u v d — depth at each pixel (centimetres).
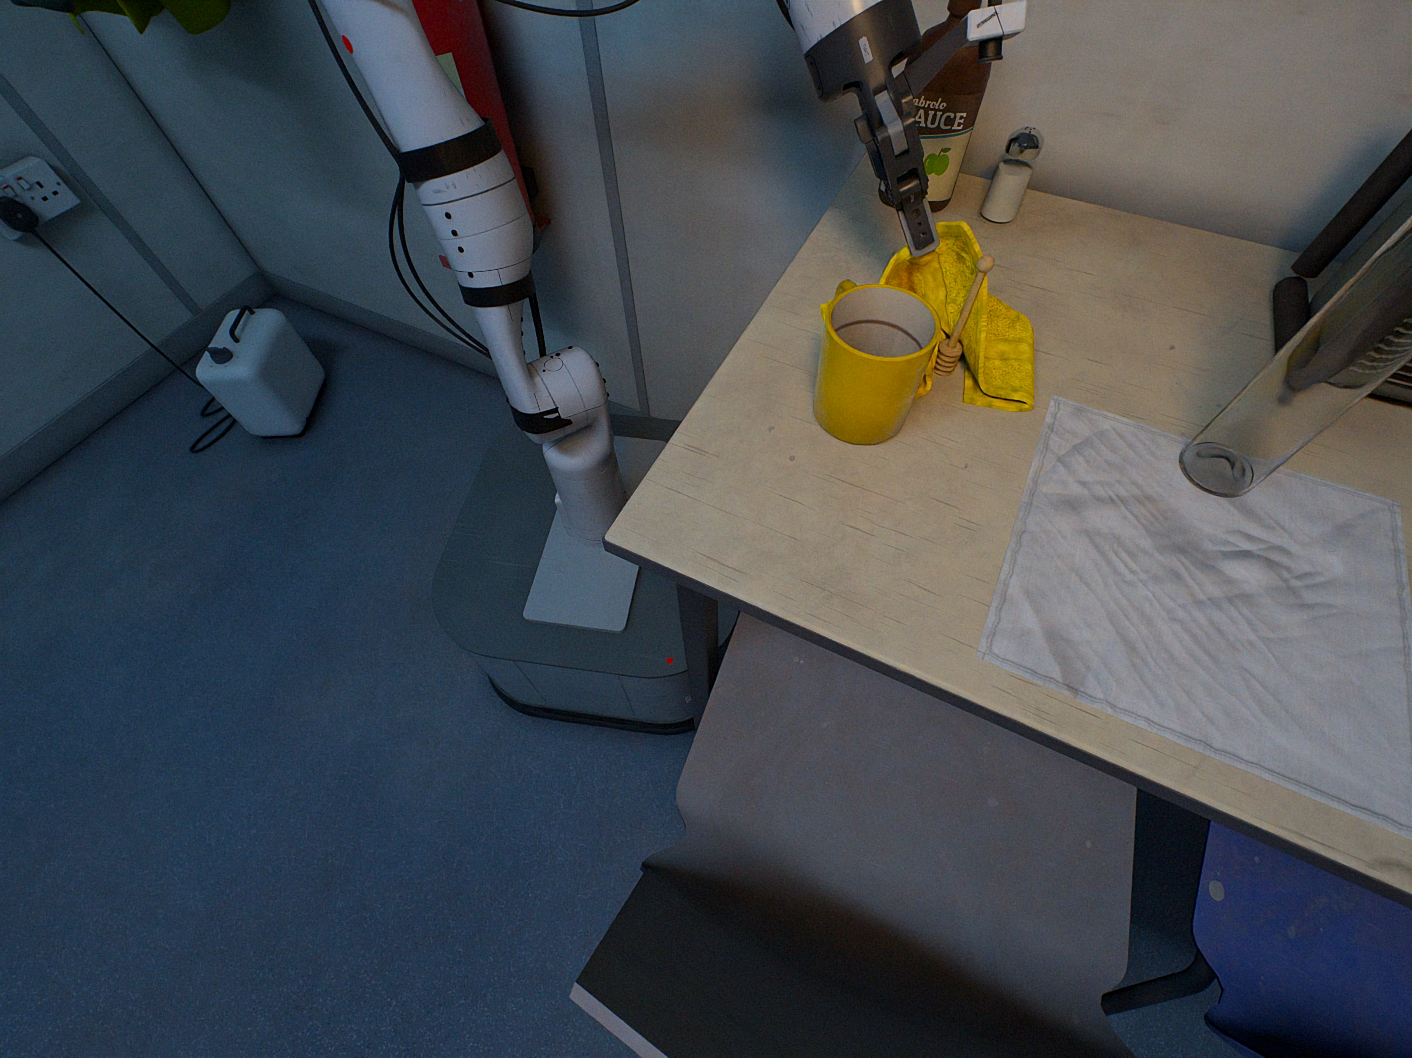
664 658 87.9
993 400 53.1
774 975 45.4
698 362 120.4
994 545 46.1
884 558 45.6
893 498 48.4
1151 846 101.5
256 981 93.3
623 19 77.8
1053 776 64.3
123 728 113.2
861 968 54.7
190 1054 88.9
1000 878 60.6
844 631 42.6
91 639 122.4
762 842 62.4
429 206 57.7
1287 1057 51.5
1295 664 41.0
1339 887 59.6
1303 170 60.3
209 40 112.6
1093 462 49.9
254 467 144.4
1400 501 47.8
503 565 96.1
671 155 89.2
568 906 97.9
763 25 71.4
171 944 95.8
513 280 62.2
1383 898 59.2
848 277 62.5
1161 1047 88.2
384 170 118.3
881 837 63.1
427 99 52.0
